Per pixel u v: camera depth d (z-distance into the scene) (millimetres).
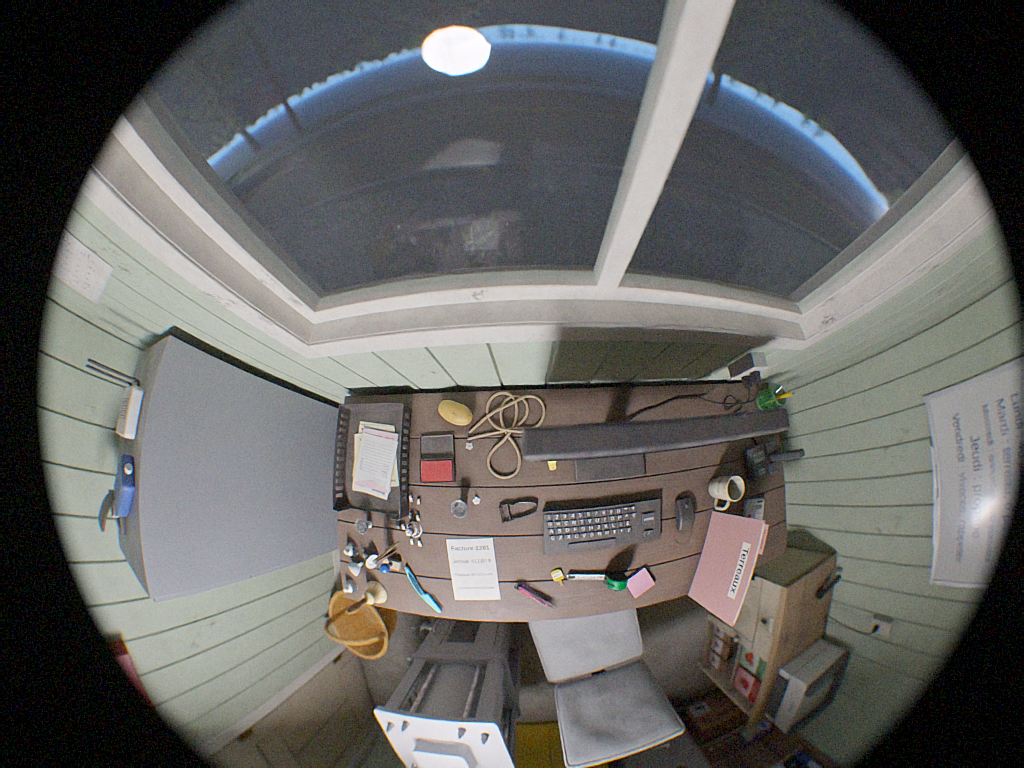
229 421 387
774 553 598
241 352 406
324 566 1009
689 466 707
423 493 675
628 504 656
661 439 317
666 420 327
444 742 312
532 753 570
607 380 781
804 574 583
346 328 438
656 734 309
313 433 735
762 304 433
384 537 628
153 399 168
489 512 666
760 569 817
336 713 498
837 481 693
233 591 406
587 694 576
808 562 663
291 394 636
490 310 449
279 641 496
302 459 663
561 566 622
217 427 347
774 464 654
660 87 114
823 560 591
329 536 720
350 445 704
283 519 524
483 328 440
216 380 349
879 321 303
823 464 799
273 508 495
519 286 418
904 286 159
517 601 587
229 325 295
